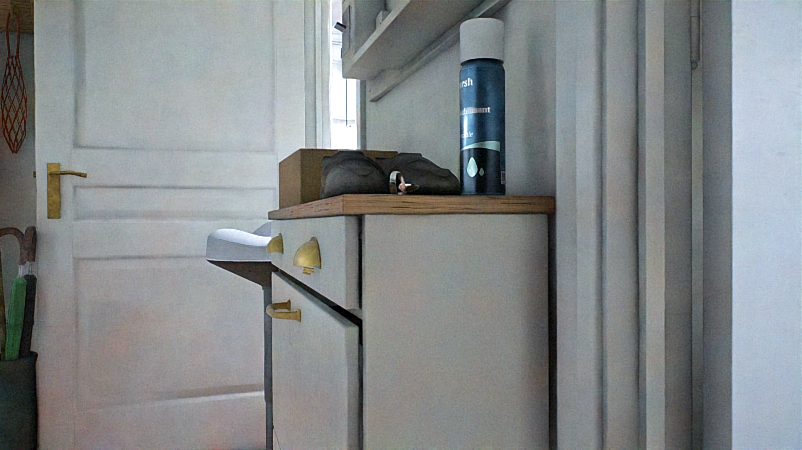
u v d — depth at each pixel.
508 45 0.808
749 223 0.604
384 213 0.639
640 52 0.614
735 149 0.599
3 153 2.266
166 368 2.311
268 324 1.747
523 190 0.772
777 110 0.612
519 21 0.779
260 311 2.423
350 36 1.302
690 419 0.640
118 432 2.256
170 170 2.307
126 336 2.266
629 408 0.618
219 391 2.379
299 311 0.963
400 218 0.645
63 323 2.194
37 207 2.165
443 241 0.660
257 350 2.421
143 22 2.277
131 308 2.270
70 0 2.196
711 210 0.625
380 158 1.071
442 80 1.037
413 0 0.829
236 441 2.393
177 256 2.322
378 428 0.640
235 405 2.391
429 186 0.834
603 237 0.615
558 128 0.664
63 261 2.193
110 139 2.245
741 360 0.603
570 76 0.641
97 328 2.234
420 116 1.146
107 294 2.244
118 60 2.250
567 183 0.648
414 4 0.844
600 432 0.618
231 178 2.380
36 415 2.181
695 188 0.732
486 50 0.695
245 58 2.397
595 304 0.615
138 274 2.277
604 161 0.612
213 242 1.651
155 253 2.293
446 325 0.661
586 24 0.620
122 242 2.255
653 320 0.612
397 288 0.645
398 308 0.645
